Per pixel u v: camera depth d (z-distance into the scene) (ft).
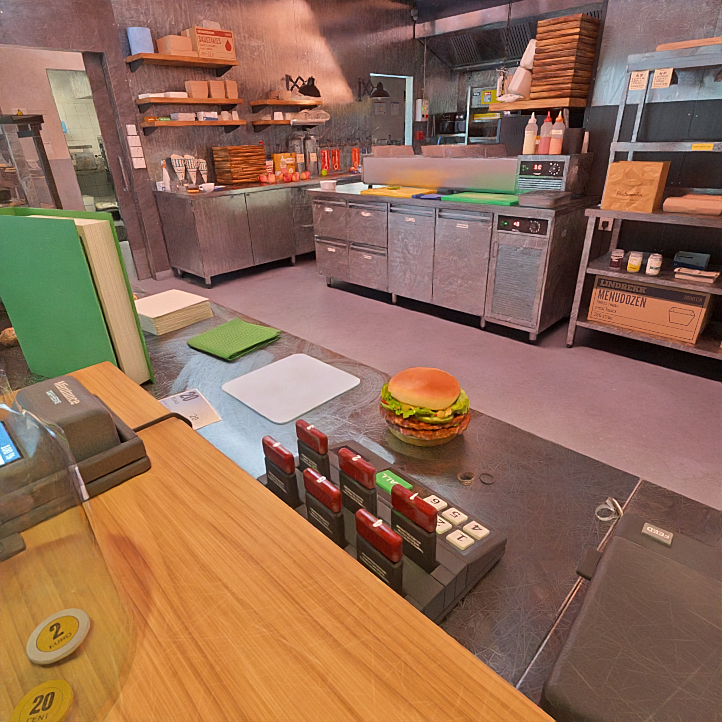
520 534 1.732
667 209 8.177
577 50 8.981
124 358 2.697
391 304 13.001
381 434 2.336
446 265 10.947
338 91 19.021
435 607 1.352
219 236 14.426
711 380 8.617
